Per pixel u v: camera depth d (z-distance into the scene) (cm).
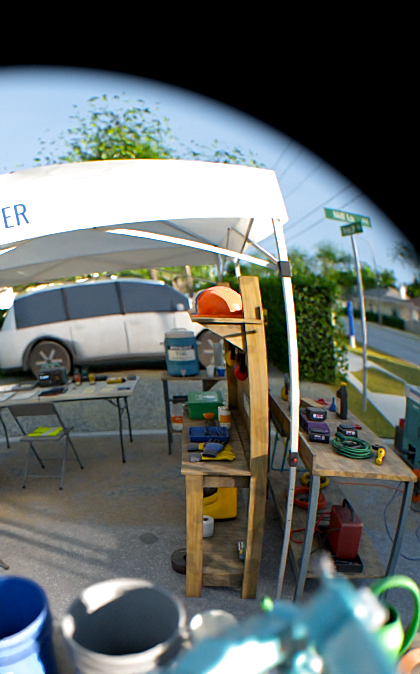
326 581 46.9
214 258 346.6
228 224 216.6
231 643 46.9
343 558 199.6
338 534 196.5
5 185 207.3
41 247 363.1
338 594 36.1
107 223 133.0
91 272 398.3
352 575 190.7
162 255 362.7
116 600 101.1
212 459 208.3
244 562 222.1
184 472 204.1
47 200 132.8
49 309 650.7
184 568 259.8
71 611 94.9
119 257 378.3
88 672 84.0
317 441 192.1
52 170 191.0
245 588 228.2
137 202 124.2
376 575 185.0
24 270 415.1
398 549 168.4
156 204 122.6
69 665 111.1
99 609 101.4
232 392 282.9
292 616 56.2
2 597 111.8
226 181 106.3
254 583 224.6
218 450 209.5
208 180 108.7
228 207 113.1
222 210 114.8
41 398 413.7
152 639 103.1
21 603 111.5
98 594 99.4
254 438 183.5
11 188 189.6
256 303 148.7
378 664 25.6
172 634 94.6
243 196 107.6
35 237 146.2
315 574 48.5
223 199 111.7
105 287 610.0
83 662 85.0
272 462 360.3
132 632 105.2
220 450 210.6
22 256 385.1
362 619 31.1
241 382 249.2
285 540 185.3
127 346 644.8
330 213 316.5
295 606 57.4
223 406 243.5
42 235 144.9
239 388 264.3
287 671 60.0
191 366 378.5
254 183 102.2
